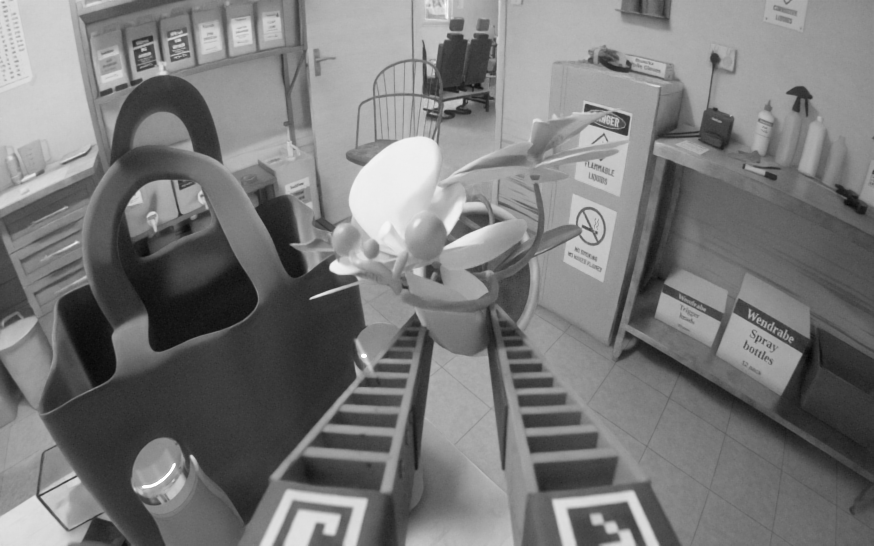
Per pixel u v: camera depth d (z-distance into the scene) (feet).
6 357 3.651
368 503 0.219
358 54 8.052
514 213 8.484
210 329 1.719
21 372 3.868
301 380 1.295
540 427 0.314
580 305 6.008
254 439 1.178
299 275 1.972
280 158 7.582
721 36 4.310
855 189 3.477
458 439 4.664
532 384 0.369
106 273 0.958
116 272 0.979
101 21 4.433
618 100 4.483
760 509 3.514
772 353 4.012
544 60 6.668
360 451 0.267
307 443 0.271
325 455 0.261
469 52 16.914
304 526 0.198
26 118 3.960
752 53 4.062
